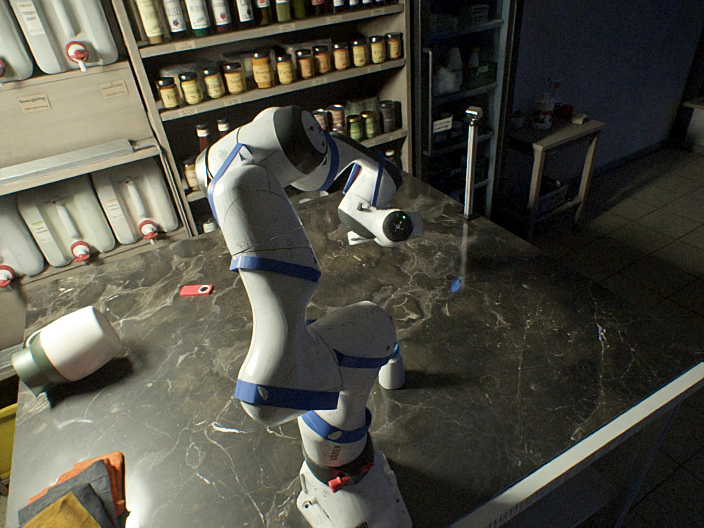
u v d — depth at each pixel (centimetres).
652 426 124.8
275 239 62.1
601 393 100.1
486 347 113.9
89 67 151.1
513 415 97.5
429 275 139.8
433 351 114.3
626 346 110.3
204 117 200.6
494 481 86.2
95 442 100.8
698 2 347.7
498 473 87.4
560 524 142.9
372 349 67.6
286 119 66.1
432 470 89.1
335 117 191.2
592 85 329.1
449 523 80.8
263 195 62.3
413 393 104.4
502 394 102.1
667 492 170.6
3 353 174.5
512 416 97.3
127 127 163.7
